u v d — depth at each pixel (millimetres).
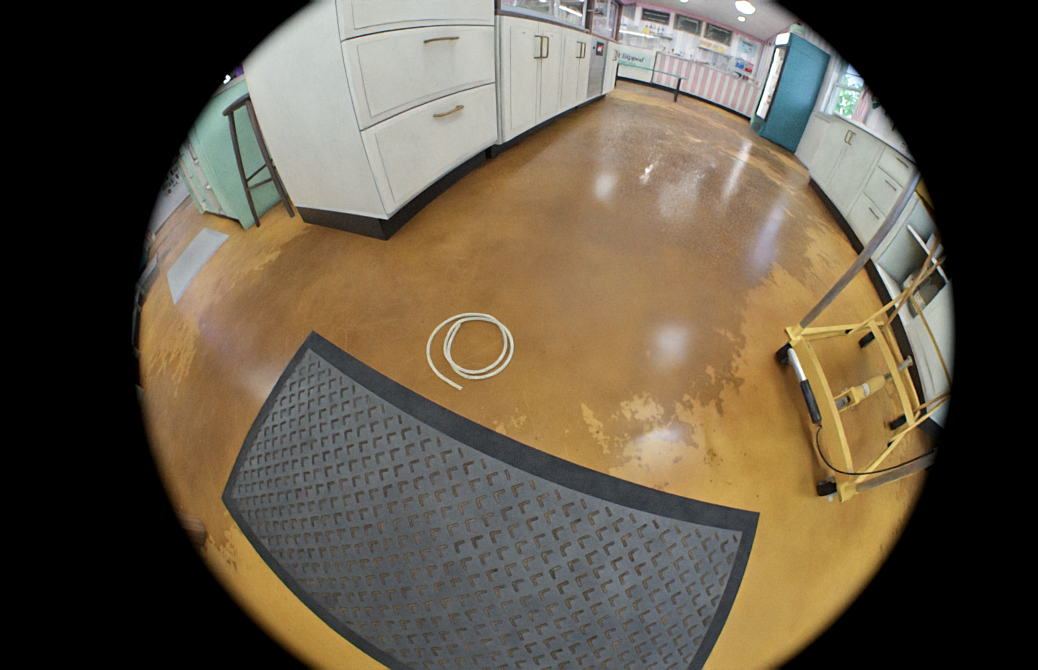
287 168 667
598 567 379
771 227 1039
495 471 473
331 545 349
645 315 692
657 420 545
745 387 586
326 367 562
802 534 367
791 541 364
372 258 785
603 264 785
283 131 513
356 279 735
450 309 681
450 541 395
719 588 329
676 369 611
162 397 404
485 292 713
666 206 1004
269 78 321
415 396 552
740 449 503
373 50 346
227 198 762
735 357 632
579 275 757
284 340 608
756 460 486
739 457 493
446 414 535
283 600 239
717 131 2149
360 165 583
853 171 1002
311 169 643
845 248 1113
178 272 832
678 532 417
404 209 844
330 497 405
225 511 311
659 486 470
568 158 1208
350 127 480
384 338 628
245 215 932
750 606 294
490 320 657
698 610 315
